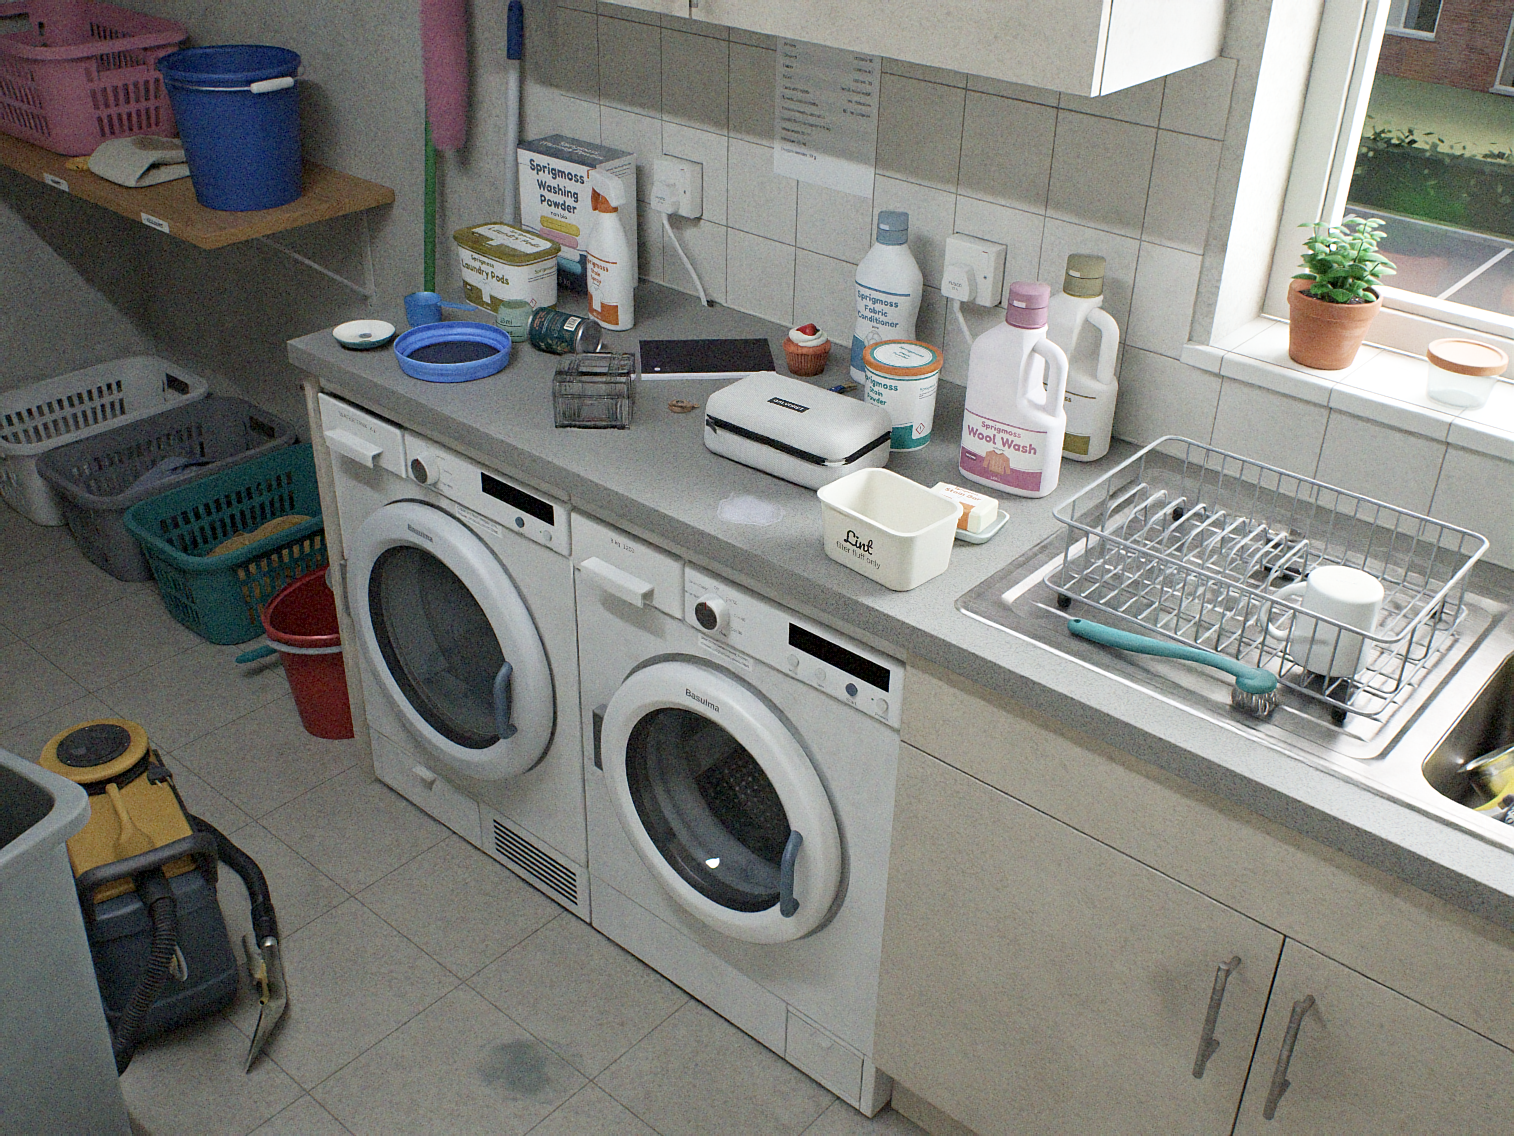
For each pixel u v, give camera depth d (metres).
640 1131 2.211
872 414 2.010
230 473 3.460
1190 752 1.534
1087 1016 1.807
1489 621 1.767
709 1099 2.263
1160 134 1.957
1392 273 1.900
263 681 3.175
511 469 2.196
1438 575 1.844
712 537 1.903
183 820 2.276
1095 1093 1.849
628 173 2.555
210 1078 2.278
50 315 3.862
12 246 3.727
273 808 2.821
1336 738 1.563
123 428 3.646
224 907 2.593
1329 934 1.529
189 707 3.090
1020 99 2.073
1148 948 1.700
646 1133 2.208
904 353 2.096
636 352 2.409
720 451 2.073
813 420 1.989
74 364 3.957
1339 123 1.973
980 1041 1.957
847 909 2.066
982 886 1.844
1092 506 1.987
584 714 2.319
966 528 1.898
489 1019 2.389
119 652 3.257
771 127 2.383
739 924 2.173
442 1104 2.245
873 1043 2.114
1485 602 1.796
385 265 3.243
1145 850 1.649
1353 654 1.606
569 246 2.606
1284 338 2.058
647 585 2.070
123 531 3.403
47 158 3.253
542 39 2.662
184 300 3.904
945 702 1.767
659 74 2.499
